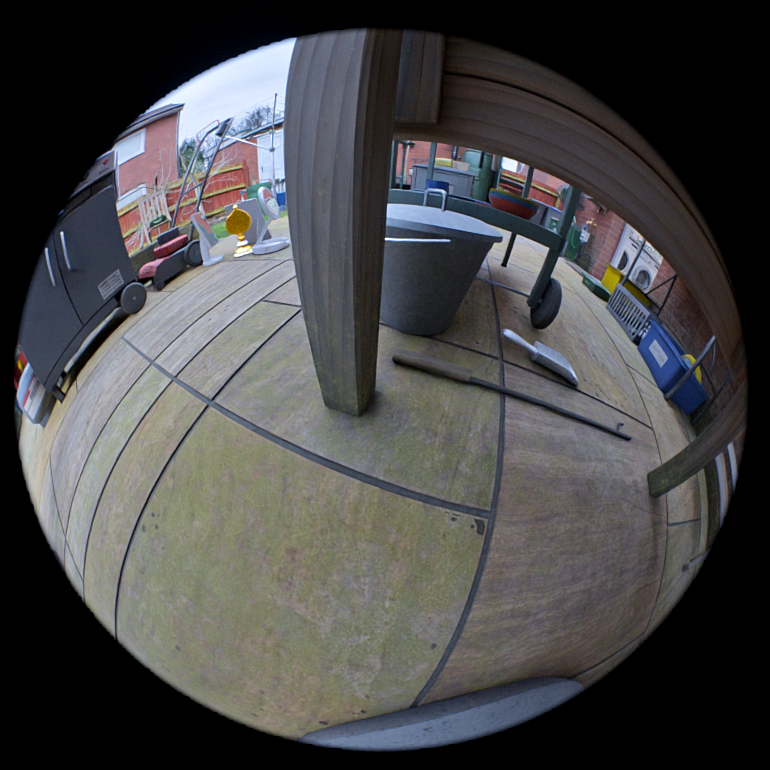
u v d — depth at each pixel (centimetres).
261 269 65.1
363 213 11.2
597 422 30.0
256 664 7.4
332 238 12.4
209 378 32.8
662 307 55.5
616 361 47.1
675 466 13.9
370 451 27.1
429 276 30.1
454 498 23.6
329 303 16.9
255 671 6.5
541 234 32.3
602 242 124.5
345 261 13.6
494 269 78.4
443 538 20.5
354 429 29.0
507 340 44.5
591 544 17.2
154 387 30.2
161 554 13.5
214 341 39.2
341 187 9.5
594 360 44.9
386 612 15.0
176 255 64.4
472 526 21.3
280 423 28.6
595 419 31.8
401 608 15.3
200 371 33.7
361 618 14.4
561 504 22.1
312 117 5.4
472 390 34.4
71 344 21.6
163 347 38.1
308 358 36.8
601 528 18.3
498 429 29.9
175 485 20.5
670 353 35.1
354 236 12.1
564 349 45.7
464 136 9.4
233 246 96.7
